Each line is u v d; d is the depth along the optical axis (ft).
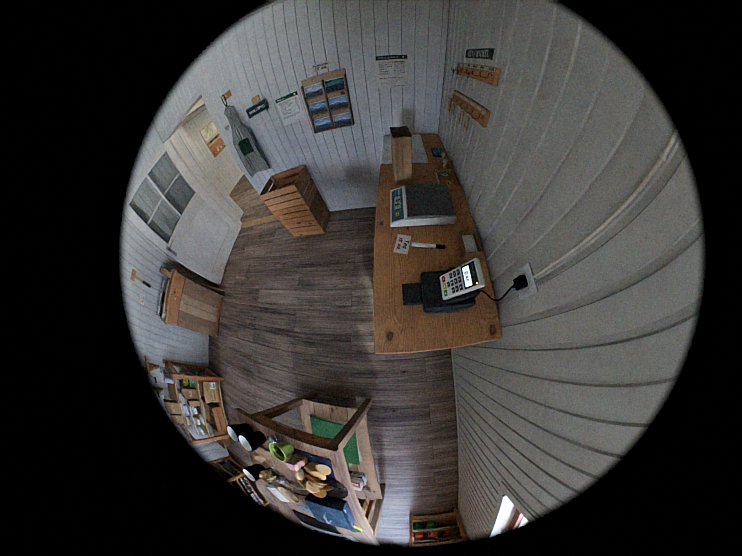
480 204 2.174
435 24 1.199
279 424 1.185
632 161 0.239
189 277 2.901
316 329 4.238
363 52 1.772
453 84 2.114
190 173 2.242
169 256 1.717
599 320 0.534
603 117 0.292
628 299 0.355
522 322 1.371
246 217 6.397
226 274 4.834
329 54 1.604
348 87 2.503
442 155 2.931
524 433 0.832
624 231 0.391
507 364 1.502
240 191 7.688
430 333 1.672
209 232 3.932
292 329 4.162
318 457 0.881
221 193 4.708
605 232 0.532
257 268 5.060
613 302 0.455
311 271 5.091
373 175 5.088
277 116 2.566
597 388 0.377
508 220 1.557
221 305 4.142
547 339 0.974
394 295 1.863
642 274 0.286
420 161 3.066
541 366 0.971
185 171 1.894
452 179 2.766
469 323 1.716
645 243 0.262
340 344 4.091
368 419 3.090
